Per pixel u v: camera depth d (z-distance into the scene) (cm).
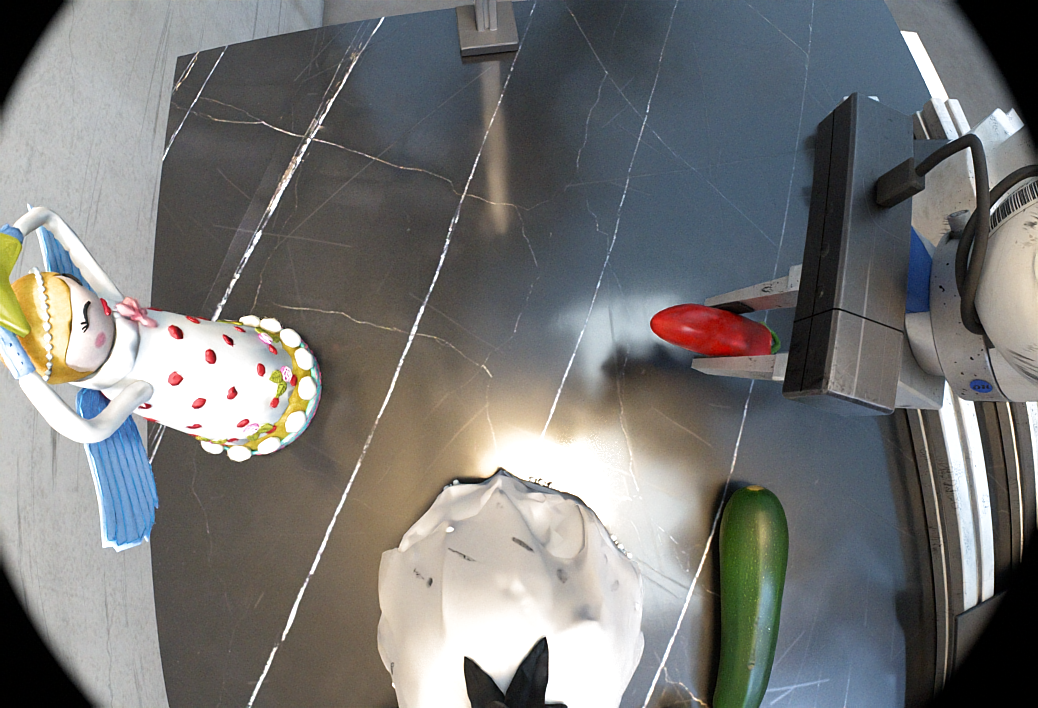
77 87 49.7
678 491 38.8
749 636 32.5
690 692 35.4
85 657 42.7
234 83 47.7
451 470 39.3
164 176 45.5
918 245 17.3
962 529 33.8
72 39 47.6
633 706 35.3
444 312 42.1
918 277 17.1
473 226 43.8
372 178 45.0
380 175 45.0
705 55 47.7
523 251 43.3
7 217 40.5
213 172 45.4
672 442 39.6
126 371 23.4
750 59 47.6
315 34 48.8
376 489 39.1
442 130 46.0
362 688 35.8
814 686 35.2
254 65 48.1
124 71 58.4
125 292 58.7
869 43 48.4
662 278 42.6
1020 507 36.2
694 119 46.0
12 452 39.5
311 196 44.6
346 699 35.6
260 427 34.8
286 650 36.4
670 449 39.5
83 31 49.4
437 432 40.0
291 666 36.1
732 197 44.2
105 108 55.1
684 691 35.5
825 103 46.5
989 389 16.6
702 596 37.0
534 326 41.8
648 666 35.9
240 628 36.7
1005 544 36.9
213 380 28.9
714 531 38.1
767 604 32.5
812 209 18.7
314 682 35.8
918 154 40.1
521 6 49.2
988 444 39.0
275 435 37.6
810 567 37.3
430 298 42.4
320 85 47.3
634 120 46.0
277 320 42.1
